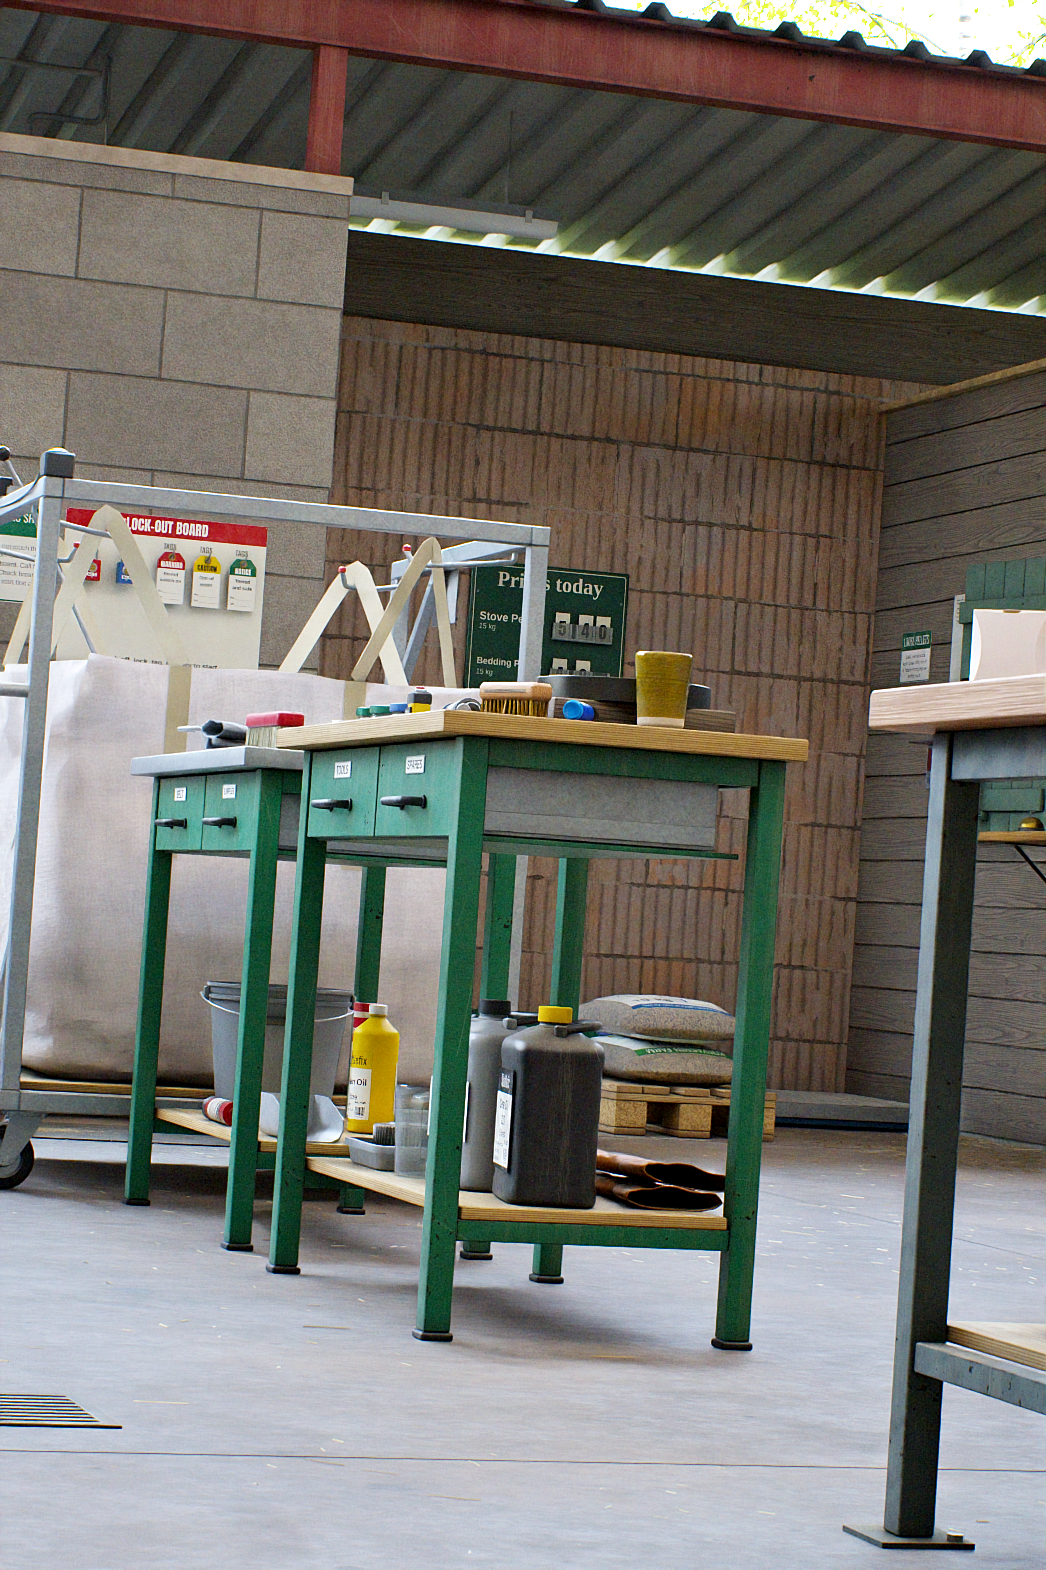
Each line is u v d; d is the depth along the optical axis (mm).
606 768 5257
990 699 3496
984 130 10959
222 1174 8076
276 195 10190
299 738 5905
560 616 12486
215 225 10136
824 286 13055
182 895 7401
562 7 10508
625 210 12254
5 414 9950
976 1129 11793
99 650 8258
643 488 12637
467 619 12436
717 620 12713
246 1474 3837
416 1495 3773
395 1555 3411
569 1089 5281
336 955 7503
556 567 12507
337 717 7536
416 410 12391
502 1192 5304
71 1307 5279
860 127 11421
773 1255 6941
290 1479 3823
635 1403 4627
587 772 5249
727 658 12722
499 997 6466
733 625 12731
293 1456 3983
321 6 10337
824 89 10803
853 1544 3648
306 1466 3920
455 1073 5177
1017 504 11851
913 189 11980
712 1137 10886
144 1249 6227
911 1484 3677
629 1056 10853
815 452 12834
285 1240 5971
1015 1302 6321
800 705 12803
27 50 11035
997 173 11809
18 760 7808
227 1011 6941
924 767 12389
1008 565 11628
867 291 13164
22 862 7229
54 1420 4118
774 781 5331
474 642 12411
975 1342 3634
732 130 11474
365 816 5660
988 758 3620
